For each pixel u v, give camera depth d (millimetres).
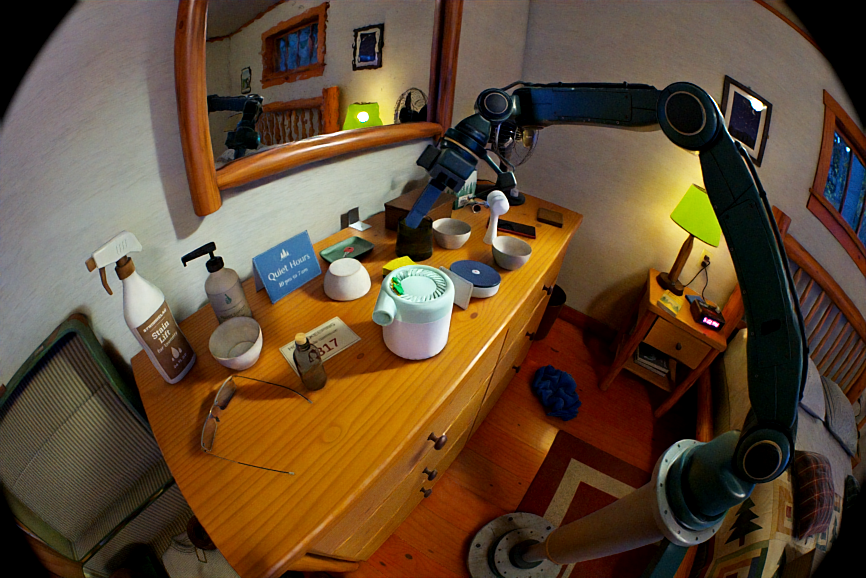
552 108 327
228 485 290
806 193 504
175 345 378
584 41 950
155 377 389
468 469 1154
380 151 819
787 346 131
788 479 319
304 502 299
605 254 1543
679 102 169
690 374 1103
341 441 373
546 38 1050
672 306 1063
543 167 1510
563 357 1669
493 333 552
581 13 847
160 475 423
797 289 734
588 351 1713
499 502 1038
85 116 156
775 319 146
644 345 1435
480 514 998
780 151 545
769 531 232
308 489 313
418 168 1001
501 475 1134
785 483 315
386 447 374
